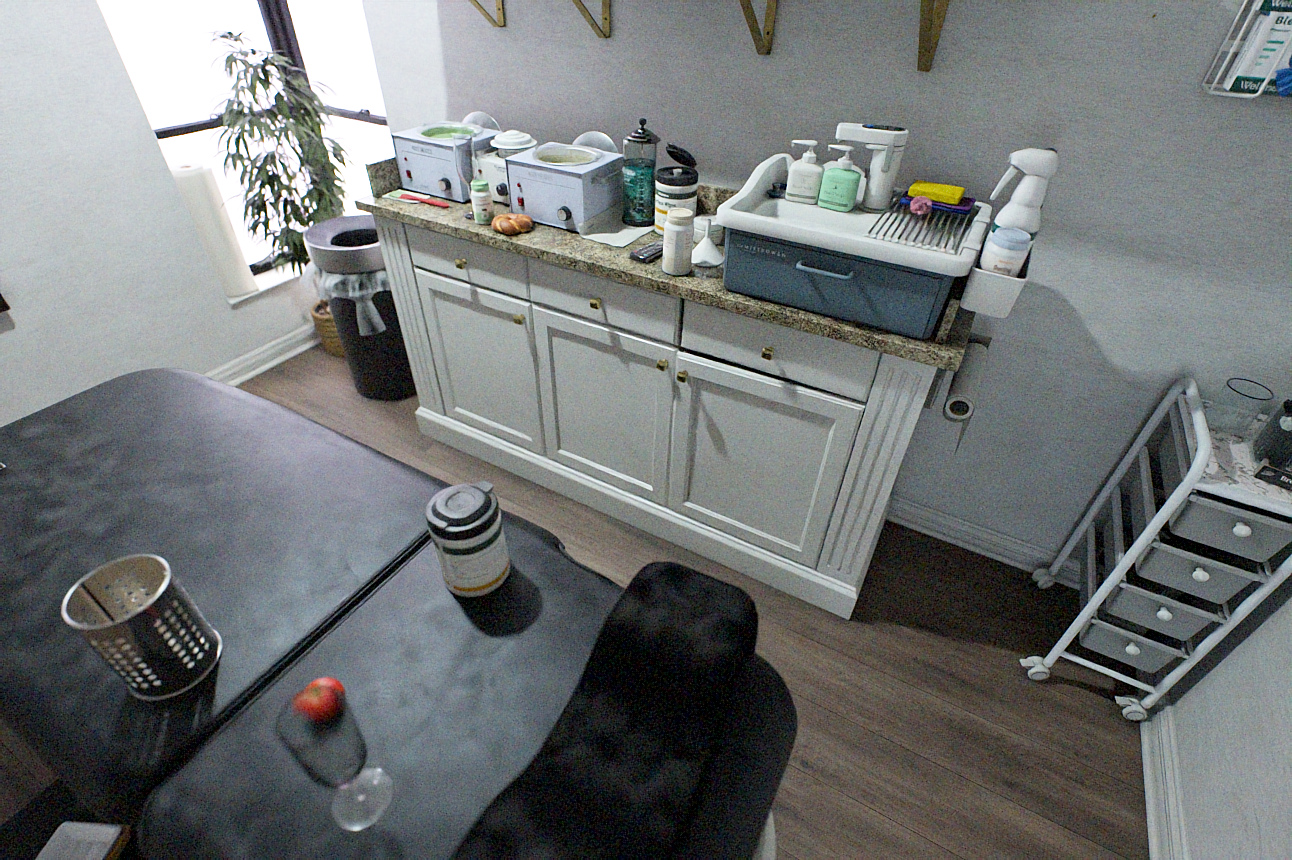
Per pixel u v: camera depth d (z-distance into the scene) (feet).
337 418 8.298
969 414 4.667
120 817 2.735
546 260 5.430
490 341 6.554
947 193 4.496
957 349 4.221
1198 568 4.381
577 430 6.637
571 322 5.791
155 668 2.848
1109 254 4.801
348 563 3.651
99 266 7.084
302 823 2.582
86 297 7.071
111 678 3.058
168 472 4.182
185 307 8.017
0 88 5.955
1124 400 5.302
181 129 7.725
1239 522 4.094
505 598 3.465
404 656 3.171
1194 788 4.465
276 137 7.456
